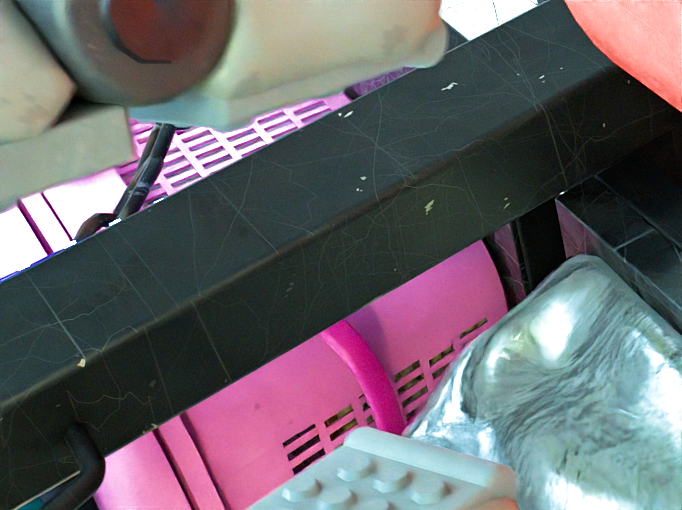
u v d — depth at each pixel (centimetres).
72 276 51.6
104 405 49.5
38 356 48.7
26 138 8.4
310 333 53.5
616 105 57.7
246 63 9.5
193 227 52.8
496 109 55.7
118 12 8.7
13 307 50.7
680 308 54.7
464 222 55.6
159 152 65.4
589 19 45.0
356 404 67.3
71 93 8.7
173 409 51.3
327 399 65.9
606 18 43.9
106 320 49.6
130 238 52.8
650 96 58.6
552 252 68.7
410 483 11.9
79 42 8.6
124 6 8.7
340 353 62.4
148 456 60.2
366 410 67.9
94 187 71.4
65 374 48.2
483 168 55.0
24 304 50.8
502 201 56.3
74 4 8.5
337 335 62.4
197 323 50.3
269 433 64.4
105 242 52.8
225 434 63.0
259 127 77.2
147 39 8.9
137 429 50.8
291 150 55.5
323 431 66.6
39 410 48.1
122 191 70.9
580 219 59.2
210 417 62.6
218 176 54.9
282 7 9.8
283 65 9.8
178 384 51.0
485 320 74.3
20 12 8.7
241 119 9.7
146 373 50.0
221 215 53.1
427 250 55.1
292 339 53.1
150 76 9.0
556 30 59.2
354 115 56.7
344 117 56.6
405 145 54.8
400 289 67.8
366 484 12.0
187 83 9.2
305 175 54.2
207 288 50.2
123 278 51.1
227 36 9.5
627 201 59.7
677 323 55.4
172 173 74.6
